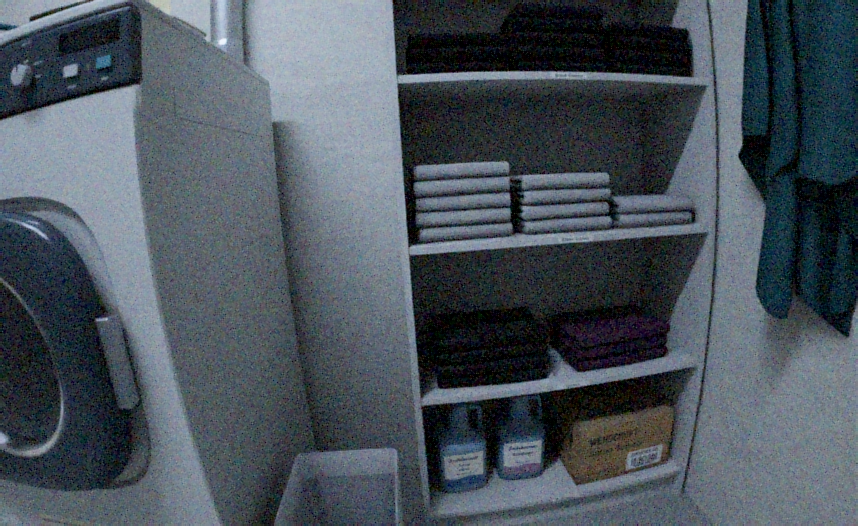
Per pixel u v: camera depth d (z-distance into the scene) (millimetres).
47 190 507
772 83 726
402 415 1482
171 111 607
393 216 1355
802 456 755
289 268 1358
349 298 1391
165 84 584
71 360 501
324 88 1266
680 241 1192
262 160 1080
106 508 607
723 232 1048
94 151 505
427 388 1126
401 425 1489
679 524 1091
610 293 1439
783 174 703
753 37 716
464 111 1293
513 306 1417
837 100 538
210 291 725
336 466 977
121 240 531
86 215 520
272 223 1144
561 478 1245
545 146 1331
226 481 682
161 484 604
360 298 1394
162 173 581
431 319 1275
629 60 994
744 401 973
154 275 547
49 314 487
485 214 1033
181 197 640
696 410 1150
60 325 491
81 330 500
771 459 855
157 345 562
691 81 976
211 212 755
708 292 1081
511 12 992
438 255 1367
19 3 1085
